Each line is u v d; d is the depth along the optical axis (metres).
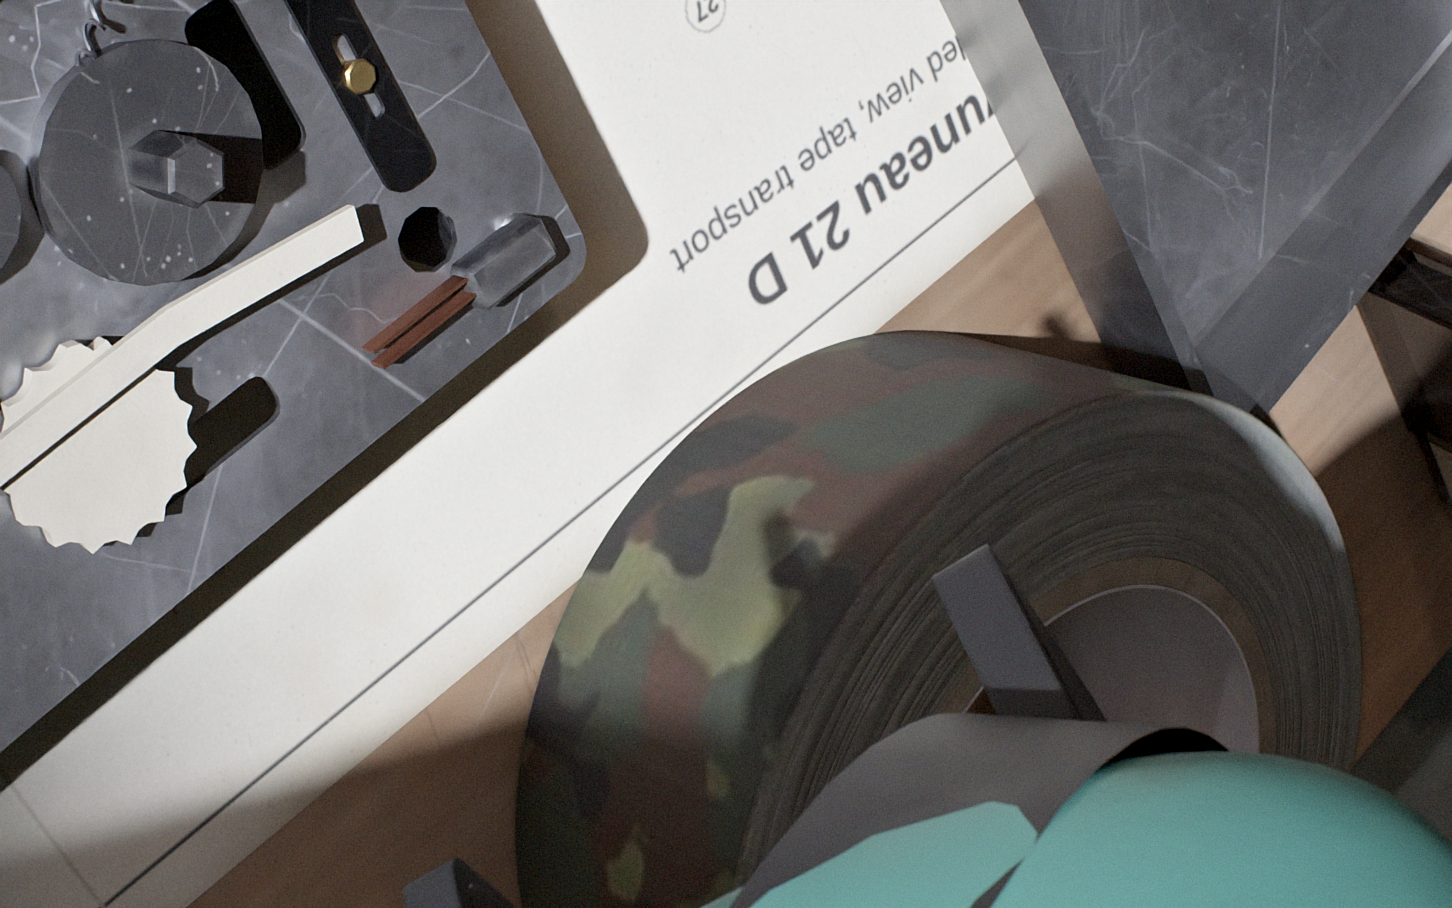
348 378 0.240
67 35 0.210
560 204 0.253
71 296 0.217
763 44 0.297
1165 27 0.348
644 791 0.274
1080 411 0.279
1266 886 0.096
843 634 0.261
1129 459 0.288
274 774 0.273
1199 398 0.294
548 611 0.296
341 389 0.240
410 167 0.238
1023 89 0.317
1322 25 0.374
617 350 0.293
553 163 0.280
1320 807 0.102
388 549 0.277
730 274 0.303
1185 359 0.335
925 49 0.316
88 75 0.209
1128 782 0.103
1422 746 0.467
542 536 0.292
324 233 0.228
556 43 0.277
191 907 0.270
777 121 0.302
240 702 0.268
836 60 0.306
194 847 0.268
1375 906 0.096
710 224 0.298
